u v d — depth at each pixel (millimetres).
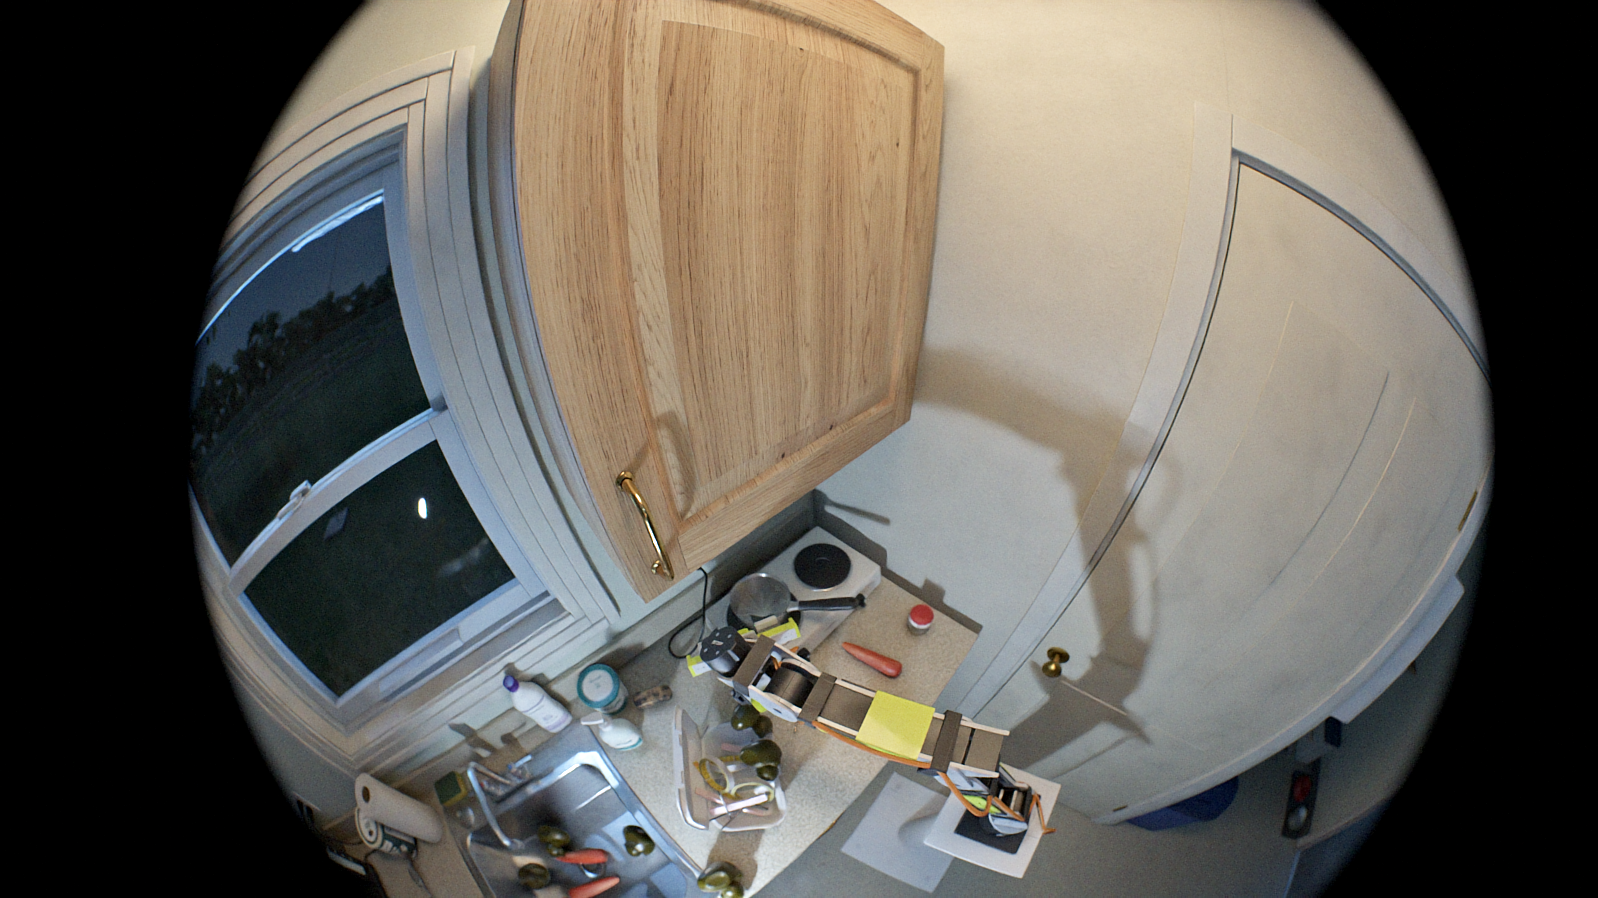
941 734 368
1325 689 285
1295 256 243
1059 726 917
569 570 624
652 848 525
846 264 470
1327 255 197
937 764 336
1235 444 417
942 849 487
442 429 415
